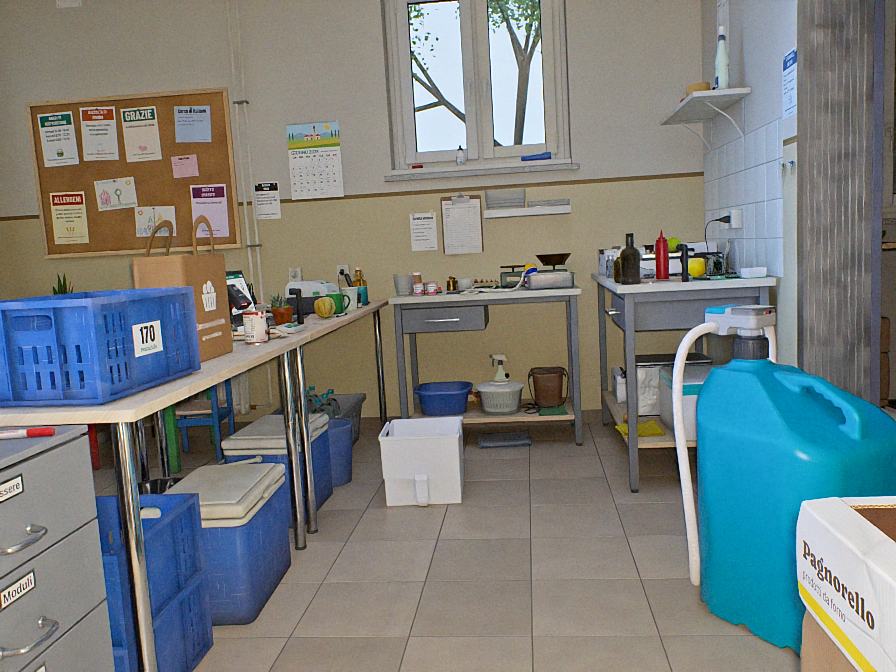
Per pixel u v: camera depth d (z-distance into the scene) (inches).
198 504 78.14
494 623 81.80
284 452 111.89
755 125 122.73
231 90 166.53
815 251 103.50
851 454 70.44
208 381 71.75
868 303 103.58
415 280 156.96
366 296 153.55
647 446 120.62
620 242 162.65
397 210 166.34
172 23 165.94
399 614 85.03
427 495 118.55
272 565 92.15
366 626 82.76
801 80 101.40
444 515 115.51
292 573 97.60
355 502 123.64
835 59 100.35
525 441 151.45
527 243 164.55
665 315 117.89
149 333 67.45
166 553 72.05
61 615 53.39
